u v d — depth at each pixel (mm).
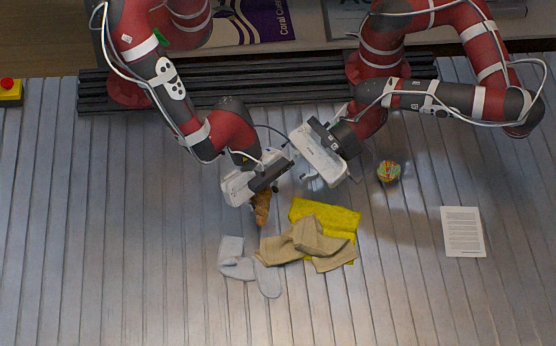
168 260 2249
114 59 2435
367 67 2564
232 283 2212
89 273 2217
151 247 2273
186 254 2263
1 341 2088
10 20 3857
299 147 2310
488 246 2311
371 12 2369
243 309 2165
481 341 2131
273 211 2360
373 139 2553
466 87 2156
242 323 2141
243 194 2187
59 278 2204
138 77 1877
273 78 2635
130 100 2526
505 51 2337
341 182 2432
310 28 3565
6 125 2524
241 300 2182
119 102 2522
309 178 2292
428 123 2585
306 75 2640
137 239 2287
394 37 2407
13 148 2470
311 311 2168
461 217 2368
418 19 2315
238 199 2181
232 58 3751
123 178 2415
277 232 2318
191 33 2181
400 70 2608
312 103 2615
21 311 2154
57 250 2257
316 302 2185
